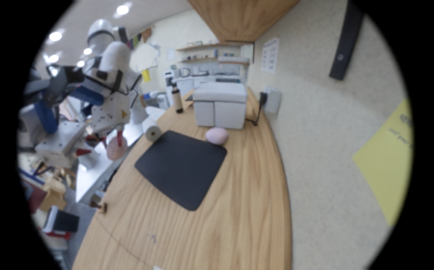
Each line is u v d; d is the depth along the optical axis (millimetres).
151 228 149
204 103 351
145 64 1867
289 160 192
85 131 115
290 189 162
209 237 150
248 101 648
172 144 357
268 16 117
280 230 116
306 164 128
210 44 1385
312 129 119
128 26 719
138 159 303
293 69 150
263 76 390
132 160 301
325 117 86
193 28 1225
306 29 61
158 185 239
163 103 2484
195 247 131
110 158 149
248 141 364
